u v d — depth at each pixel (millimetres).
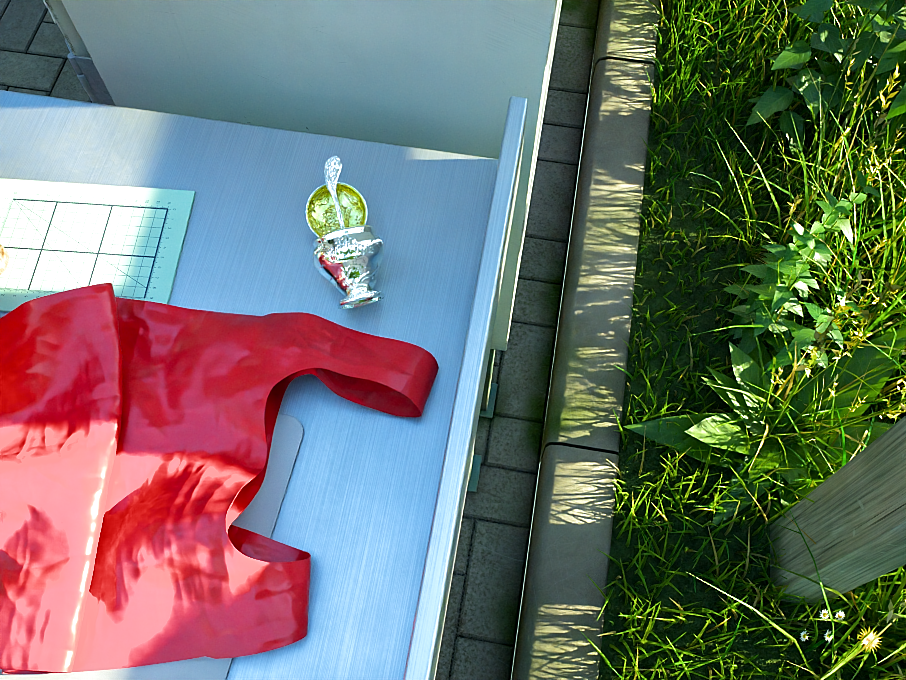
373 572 628
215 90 882
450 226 757
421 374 671
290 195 771
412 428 676
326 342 679
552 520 1412
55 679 592
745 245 1575
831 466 1428
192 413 671
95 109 814
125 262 737
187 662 597
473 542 1497
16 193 768
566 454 1461
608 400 1505
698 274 1620
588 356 1542
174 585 598
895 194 1575
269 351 674
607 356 1542
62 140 798
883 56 1509
